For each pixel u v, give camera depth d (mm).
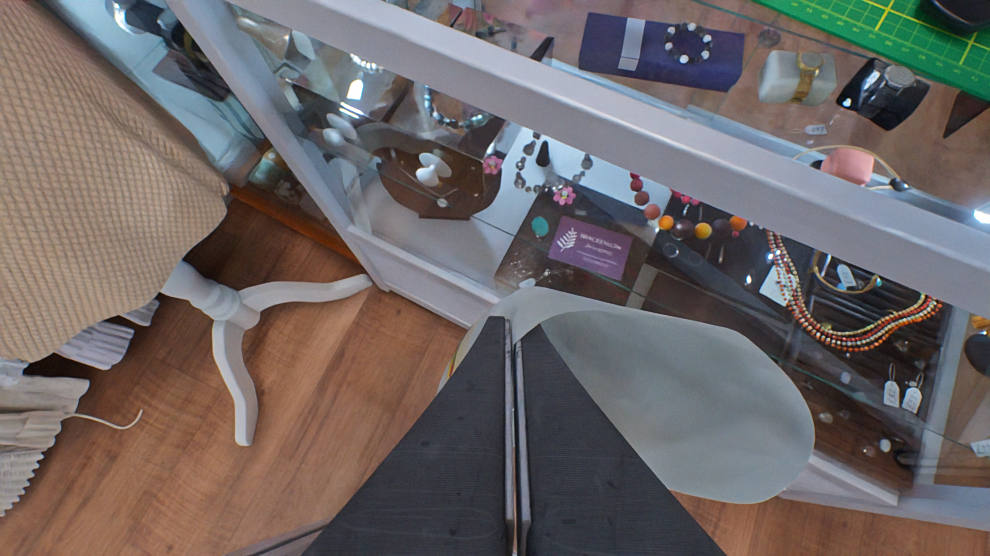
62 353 976
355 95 567
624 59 627
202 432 1115
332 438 1101
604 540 65
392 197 845
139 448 1108
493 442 79
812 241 308
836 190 280
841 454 698
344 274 1237
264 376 1154
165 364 1172
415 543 64
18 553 1043
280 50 486
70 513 1066
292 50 855
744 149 291
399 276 1019
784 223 306
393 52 351
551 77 314
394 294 1215
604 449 78
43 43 454
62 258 527
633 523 67
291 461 1087
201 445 1105
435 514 68
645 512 69
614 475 74
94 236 546
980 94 298
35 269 523
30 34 443
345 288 1167
